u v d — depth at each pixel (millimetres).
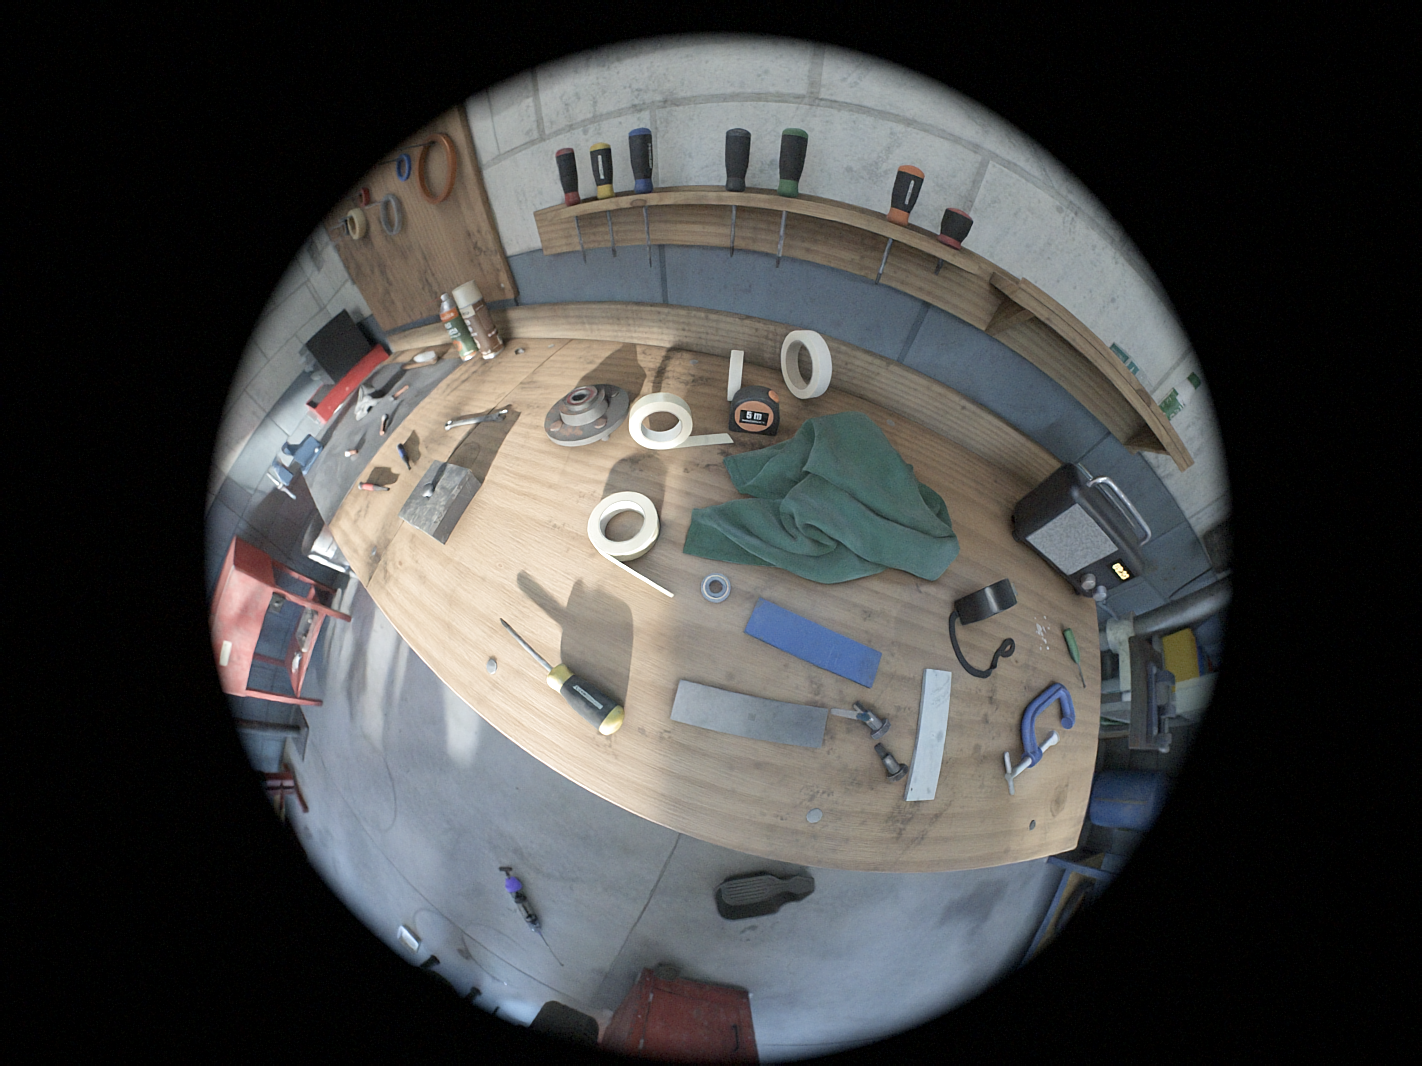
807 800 222
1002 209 119
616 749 240
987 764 221
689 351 514
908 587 320
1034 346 231
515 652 273
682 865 755
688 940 576
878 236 231
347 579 1131
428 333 602
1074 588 320
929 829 195
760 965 503
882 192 183
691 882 720
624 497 336
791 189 195
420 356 542
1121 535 196
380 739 780
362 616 1048
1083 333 131
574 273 420
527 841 730
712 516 322
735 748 246
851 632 297
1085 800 156
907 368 386
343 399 616
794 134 128
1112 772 520
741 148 159
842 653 281
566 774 224
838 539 308
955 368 352
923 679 272
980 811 195
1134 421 175
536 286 455
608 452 392
